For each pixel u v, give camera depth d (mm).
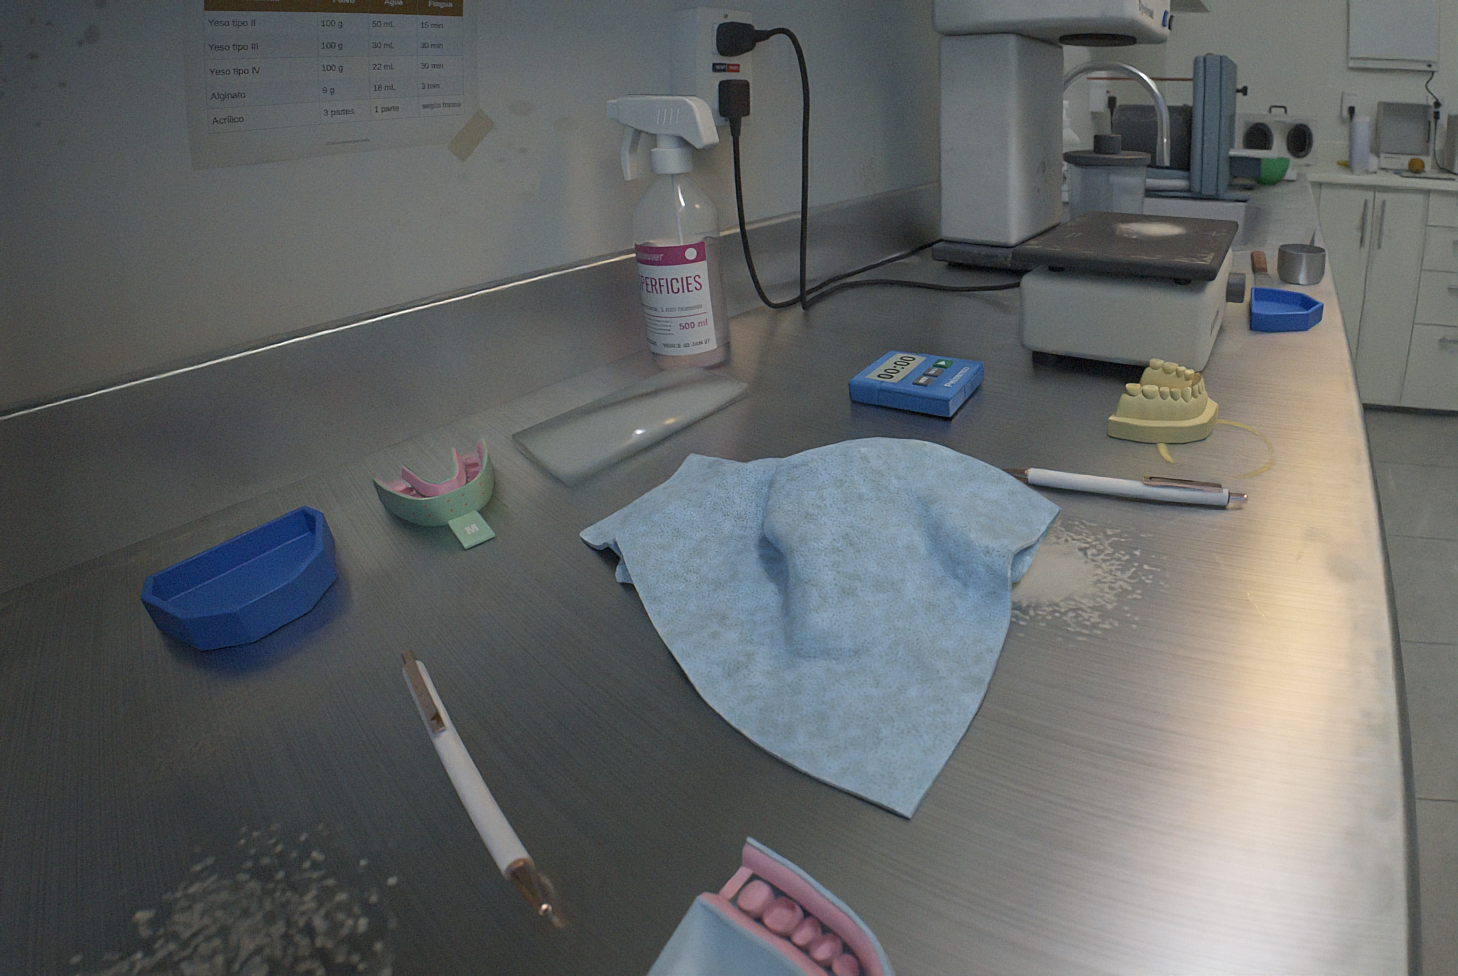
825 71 746
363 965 51
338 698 116
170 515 144
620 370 441
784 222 654
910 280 743
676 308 439
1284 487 327
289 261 239
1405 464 1790
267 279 225
